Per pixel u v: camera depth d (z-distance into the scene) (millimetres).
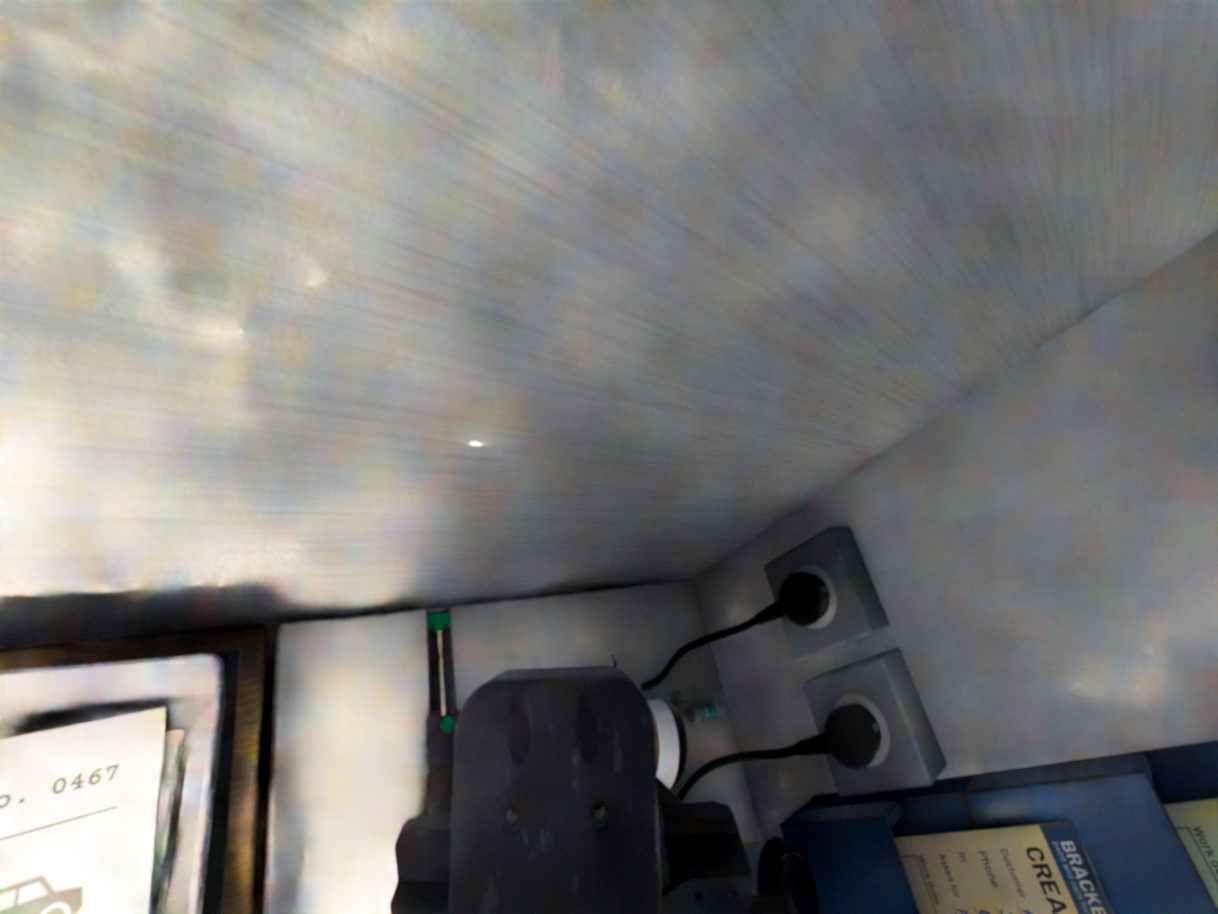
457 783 93
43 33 74
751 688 519
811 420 309
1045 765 307
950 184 168
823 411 303
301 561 257
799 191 152
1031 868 280
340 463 197
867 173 153
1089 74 145
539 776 94
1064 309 286
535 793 94
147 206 100
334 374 156
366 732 303
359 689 311
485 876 89
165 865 220
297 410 164
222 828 242
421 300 143
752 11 105
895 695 354
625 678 103
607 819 93
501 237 134
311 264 123
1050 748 308
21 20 72
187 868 226
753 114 126
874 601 399
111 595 226
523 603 417
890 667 365
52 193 92
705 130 126
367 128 102
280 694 283
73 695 211
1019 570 330
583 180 128
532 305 159
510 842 91
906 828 345
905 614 393
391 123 102
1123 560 285
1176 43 144
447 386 179
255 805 257
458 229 128
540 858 91
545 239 139
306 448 182
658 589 528
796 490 430
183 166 96
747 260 171
